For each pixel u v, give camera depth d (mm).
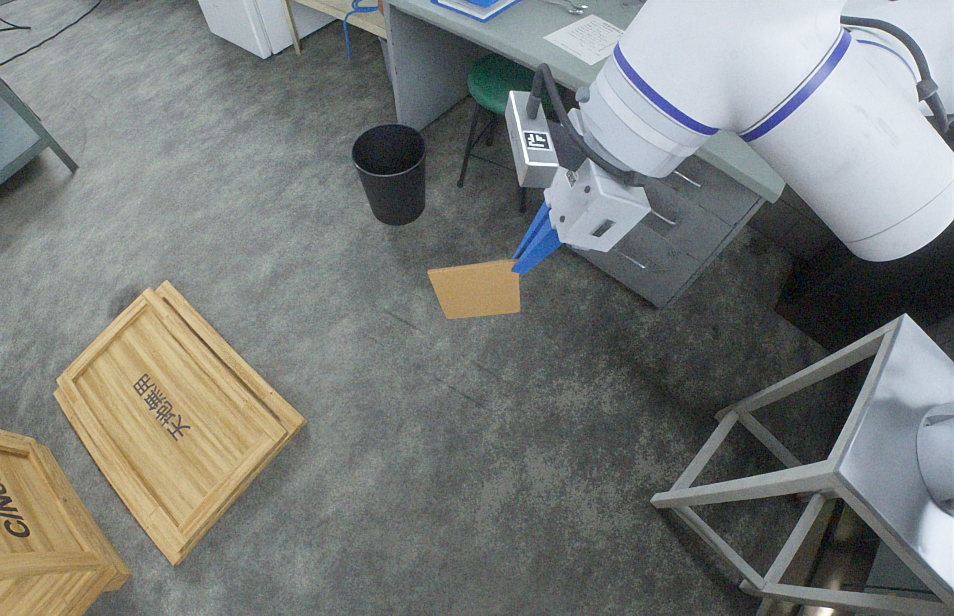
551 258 1592
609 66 287
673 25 234
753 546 1195
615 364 1429
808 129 227
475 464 1271
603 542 1193
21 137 1483
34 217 1569
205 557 1102
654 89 262
